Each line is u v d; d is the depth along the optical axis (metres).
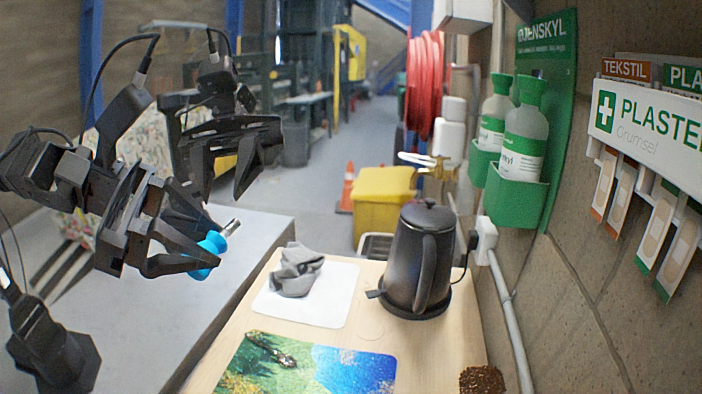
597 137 0.201
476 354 0.486
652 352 0.100
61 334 0.312
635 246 0.160
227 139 0.370
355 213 2.208
